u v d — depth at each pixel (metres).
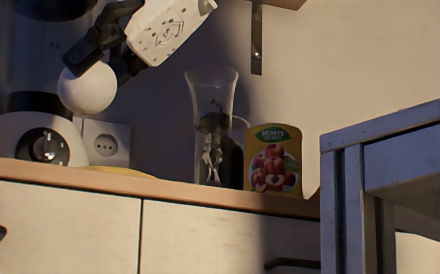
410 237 1.334
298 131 1.360
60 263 1.139
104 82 1.152
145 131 1.716
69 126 1.442
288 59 1.882
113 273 1.159
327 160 0.784
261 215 1.259
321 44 1.923
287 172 1.324
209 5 1.193
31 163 1.160
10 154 1.378
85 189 1.184
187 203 1.231
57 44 1.469
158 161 1.706
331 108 1.881
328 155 0.785
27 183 1.165
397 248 1.320
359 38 1.963
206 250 1.214
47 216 1.152
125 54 1.222
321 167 0.786
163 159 1.711
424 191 0.751
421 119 0.736
